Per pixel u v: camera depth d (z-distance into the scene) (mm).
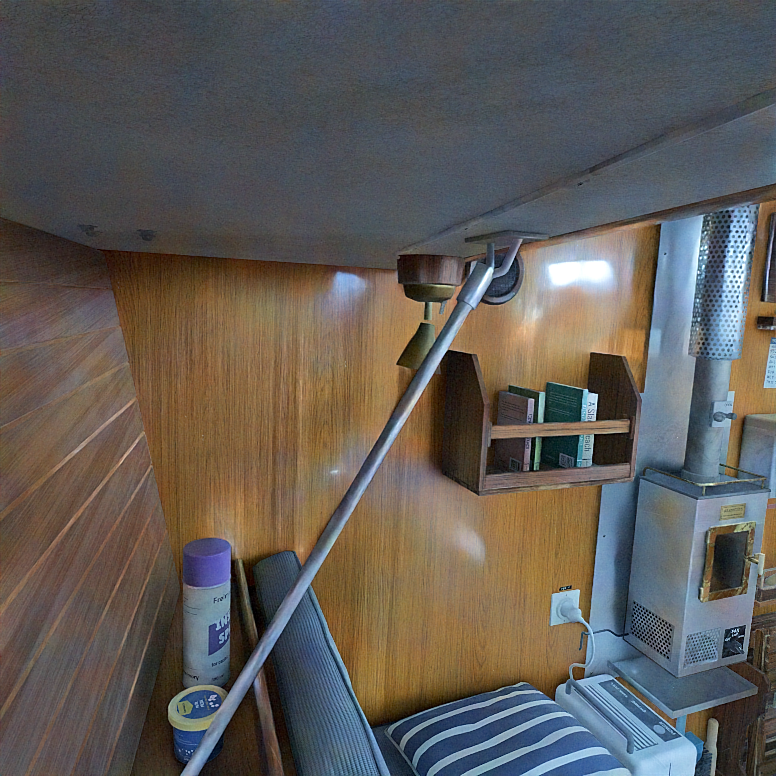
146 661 817
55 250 723
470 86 191
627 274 1410
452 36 157
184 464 1089
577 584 1487
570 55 165
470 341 1276
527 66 174
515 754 1116
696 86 183
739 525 1363
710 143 242
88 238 800
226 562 826
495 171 308
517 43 159
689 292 1473
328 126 242
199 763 544
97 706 616
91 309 843
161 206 481
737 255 1334
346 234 620
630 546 1518
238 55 175
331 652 833
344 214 480
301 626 896
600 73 176
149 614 872
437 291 829
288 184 366
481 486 1147
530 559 1420
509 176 318
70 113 240
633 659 1572
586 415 1271
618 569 1513
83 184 397
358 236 634
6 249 567
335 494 1208
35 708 477
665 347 1469
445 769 1090
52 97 221
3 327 531
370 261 998
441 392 1267
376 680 1306
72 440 667
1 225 566
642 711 1365
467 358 1182
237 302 1084
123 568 783
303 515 1189
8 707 436
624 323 1427
